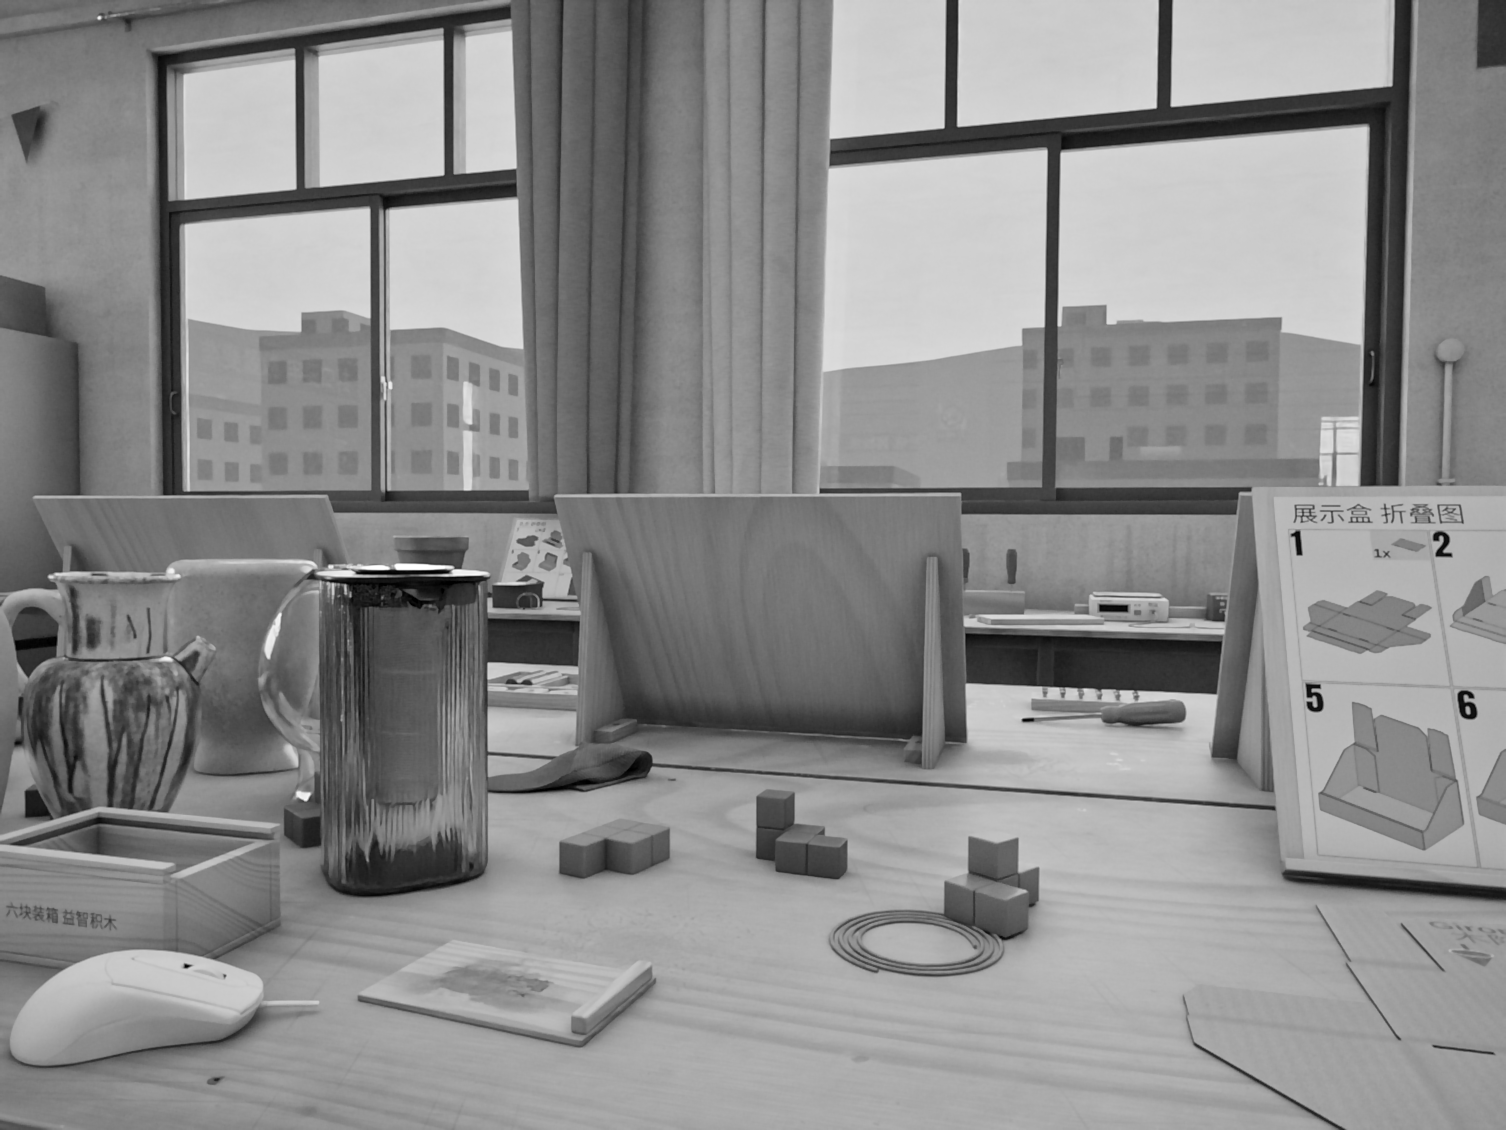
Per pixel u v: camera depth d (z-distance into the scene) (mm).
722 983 582
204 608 1029
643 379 3767
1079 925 671
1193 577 3300
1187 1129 442
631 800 973
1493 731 773
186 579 1032
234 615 1032
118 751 775
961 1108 457
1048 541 3413
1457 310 3086
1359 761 786
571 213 3601
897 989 576
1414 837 755
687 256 3709
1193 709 1494
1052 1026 534
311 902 703
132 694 780
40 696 770
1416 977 591
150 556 1413
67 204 4427
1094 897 722
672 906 700
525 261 3711
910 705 1233
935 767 1117
